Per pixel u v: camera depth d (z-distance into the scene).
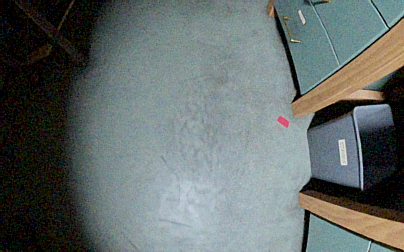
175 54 0.707
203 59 0.700
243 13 0.762
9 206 0.520
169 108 0.657
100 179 0.598
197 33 0.731
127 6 0.793
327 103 0.455
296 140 0.627
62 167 0.604
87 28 0.771
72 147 0.624
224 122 0.644
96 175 0.601
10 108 0.678
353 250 0.222
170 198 0.587
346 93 0.357
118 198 0.583
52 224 0.535
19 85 0.714
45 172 0.595
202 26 0.741
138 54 0.712
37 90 0.695
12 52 0.773
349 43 0.280
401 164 0.392
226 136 0.633
